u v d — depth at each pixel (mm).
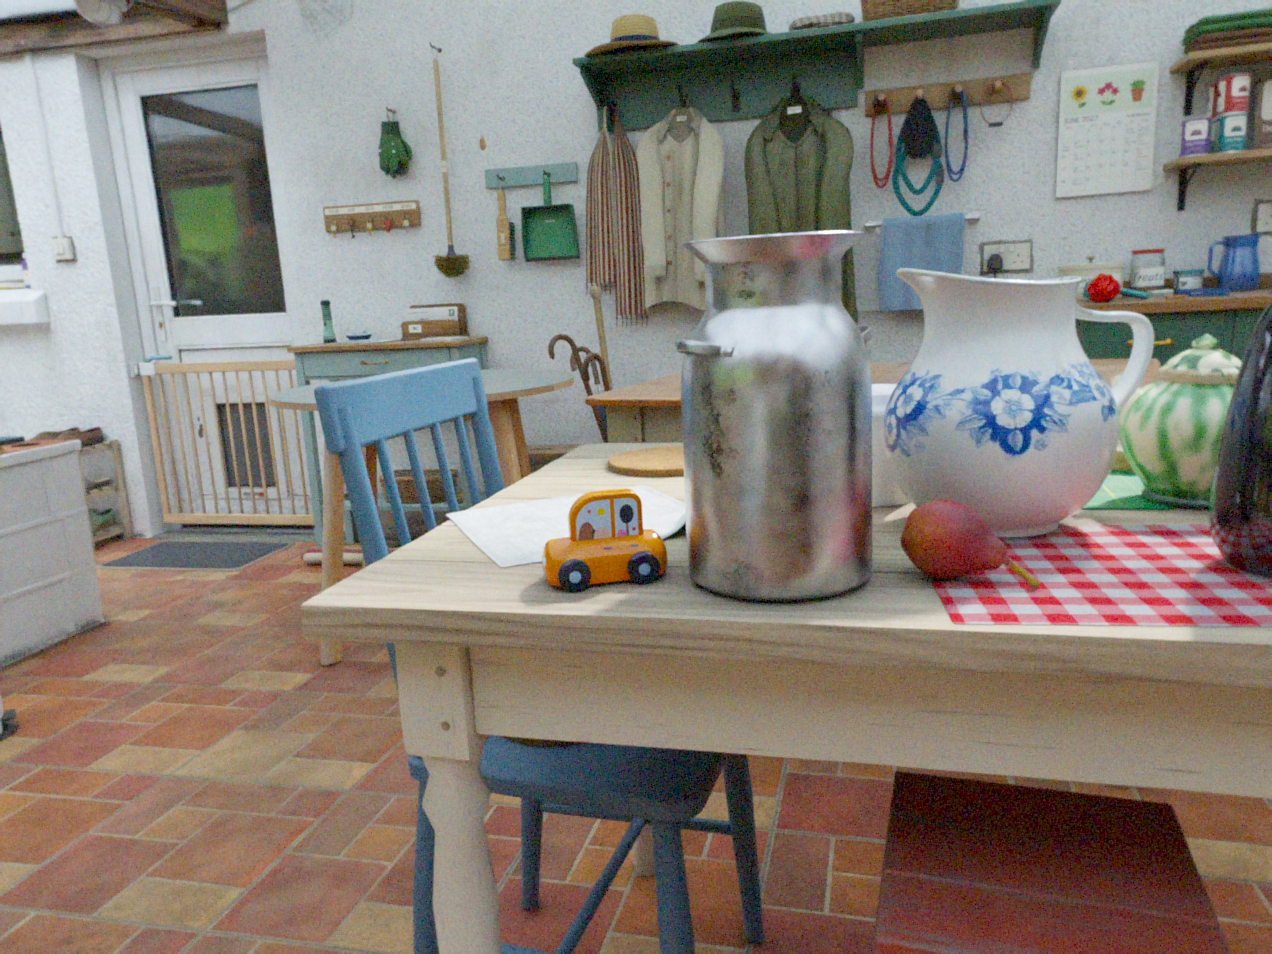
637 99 3479
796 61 3319
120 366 4294
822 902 1610
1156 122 3108
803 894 1633
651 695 870
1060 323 920
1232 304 2695
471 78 3640
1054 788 1923
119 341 4270
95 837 1941
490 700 914
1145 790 1903
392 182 3802
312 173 3881
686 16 3402
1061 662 709
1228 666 681
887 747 823
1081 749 782
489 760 1209
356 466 1167
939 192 3253
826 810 1881
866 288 3427
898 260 3290
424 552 1021
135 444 4360
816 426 767
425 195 3778
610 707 883
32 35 4023
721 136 3451
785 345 760
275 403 2700
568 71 3543
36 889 1782
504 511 1185
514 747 1239
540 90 3583
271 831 1919
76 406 4399
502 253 3665
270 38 3813
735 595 808
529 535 1063
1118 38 3090
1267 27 2826
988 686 791
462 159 3711
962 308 925
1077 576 830
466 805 940
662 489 1270
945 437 913
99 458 4423
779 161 3276
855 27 3024
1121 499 1080
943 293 931
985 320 917
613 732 887
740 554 797
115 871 1820
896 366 2568
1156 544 911
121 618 3299
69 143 4138
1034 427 882
